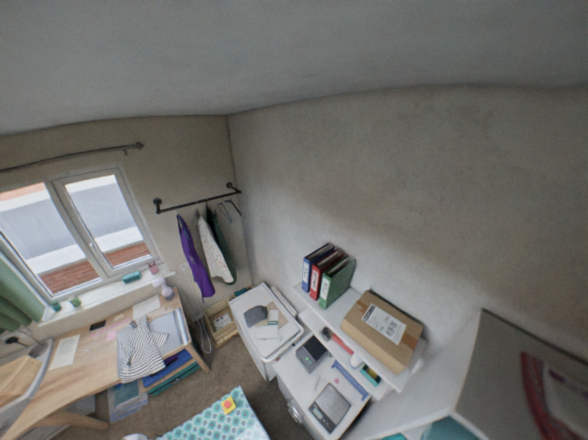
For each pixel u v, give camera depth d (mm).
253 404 1395
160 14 143
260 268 2036
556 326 295
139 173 1238
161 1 124
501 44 154
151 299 1573
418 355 582
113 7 113
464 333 455
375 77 391
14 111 329
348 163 695
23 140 717
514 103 291
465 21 135
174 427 1166
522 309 360
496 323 392
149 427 1121
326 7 153
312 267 748
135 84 377
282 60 305
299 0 143
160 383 1348
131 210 1455
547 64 166
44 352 961
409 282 631
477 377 290
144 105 692
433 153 460
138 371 1028
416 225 556
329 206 853
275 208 1296
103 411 1126
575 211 247
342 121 656
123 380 965
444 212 480
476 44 173
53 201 1048
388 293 723
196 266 1502
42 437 882
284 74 392
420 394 458
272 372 1553
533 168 297
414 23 162
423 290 594
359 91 558
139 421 1143
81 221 1234
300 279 1325
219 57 279
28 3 96
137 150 1176
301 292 869
